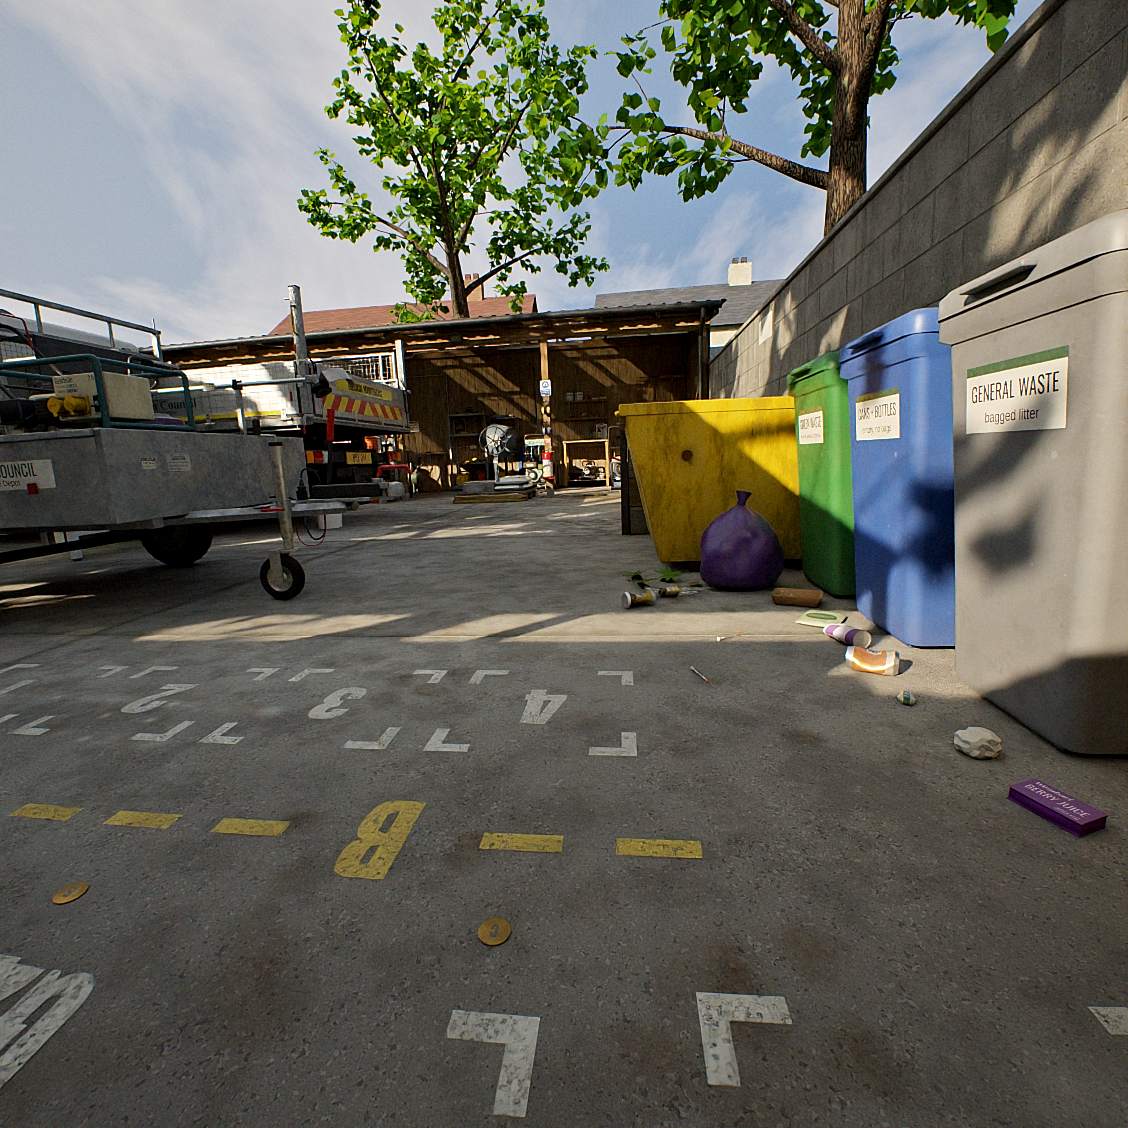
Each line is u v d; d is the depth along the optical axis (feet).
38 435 6.111
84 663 5.432
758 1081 1.558
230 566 10.837
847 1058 1.603
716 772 3.155
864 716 3.721
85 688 4.773
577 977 1.924
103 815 2.941
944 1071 1.544
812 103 19.983
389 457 19.914
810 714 3.791
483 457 36.041
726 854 2.498
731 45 19.241
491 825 2.776
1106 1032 1.605
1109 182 4.425
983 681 3.752
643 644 5.363
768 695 4.120
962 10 12.685
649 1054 1.651
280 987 1.916
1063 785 2.840
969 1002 1.742
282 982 1.935
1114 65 4.285
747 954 1.980
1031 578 3.198
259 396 14.251
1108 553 2.726
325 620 6.675
